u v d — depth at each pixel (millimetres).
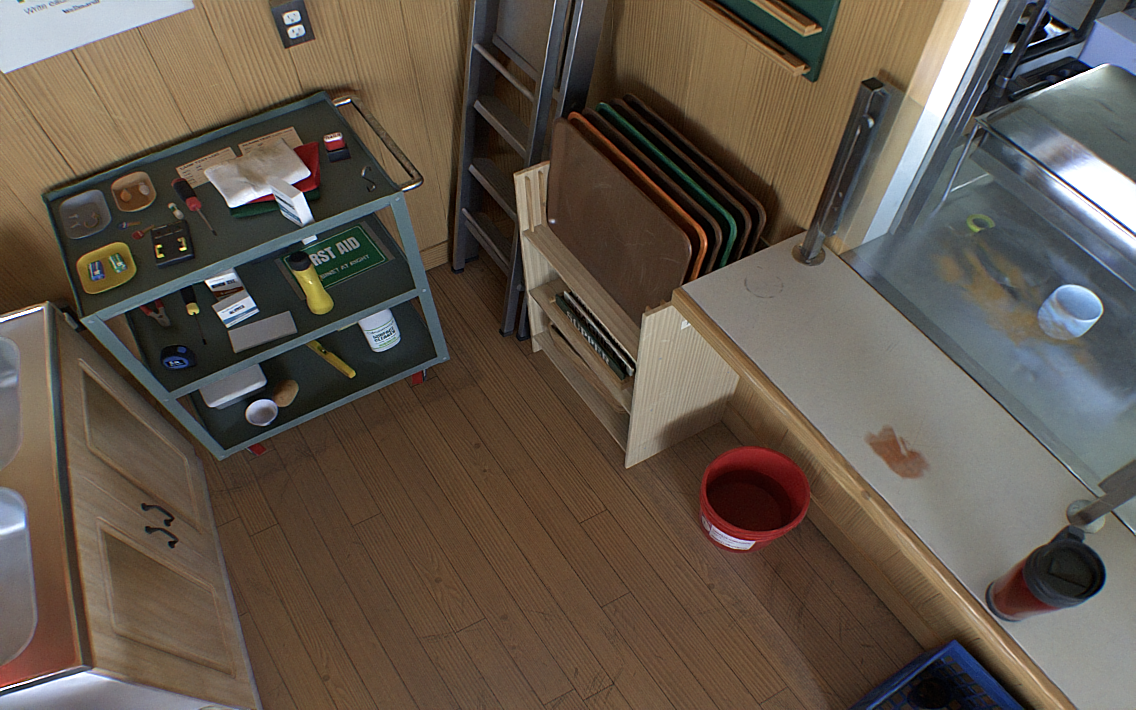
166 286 1496
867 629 1931
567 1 1520
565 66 1633
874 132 1152
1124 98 1308
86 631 1140
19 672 1083
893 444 1230
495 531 2085
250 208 1609
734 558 2043
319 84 1833
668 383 1842
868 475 1199
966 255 1456
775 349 1332
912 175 1342
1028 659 1033
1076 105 1291
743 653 1901
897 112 1145
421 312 2496
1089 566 949
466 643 1915
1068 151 1251
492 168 2224
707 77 1507
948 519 1156
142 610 1371
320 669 1870
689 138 1680
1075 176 1251
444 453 2216
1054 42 3135
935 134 1261
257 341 1838
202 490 2031
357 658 1888
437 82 2012
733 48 1392
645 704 1832
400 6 1773
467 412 2291
